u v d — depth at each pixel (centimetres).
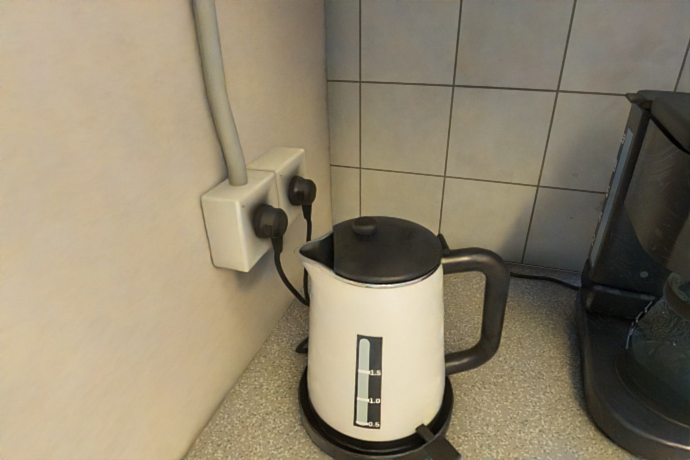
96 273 31.9
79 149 29.1
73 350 30.8
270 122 55.1
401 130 71.5
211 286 47.2
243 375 54.6
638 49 55.9
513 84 62.8
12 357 26.3
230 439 46.5
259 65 50.4
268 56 52.2
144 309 37.5
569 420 47.7
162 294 39.5
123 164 33.0
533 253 74.2
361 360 38.8
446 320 63.2
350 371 39.8
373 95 70.2
